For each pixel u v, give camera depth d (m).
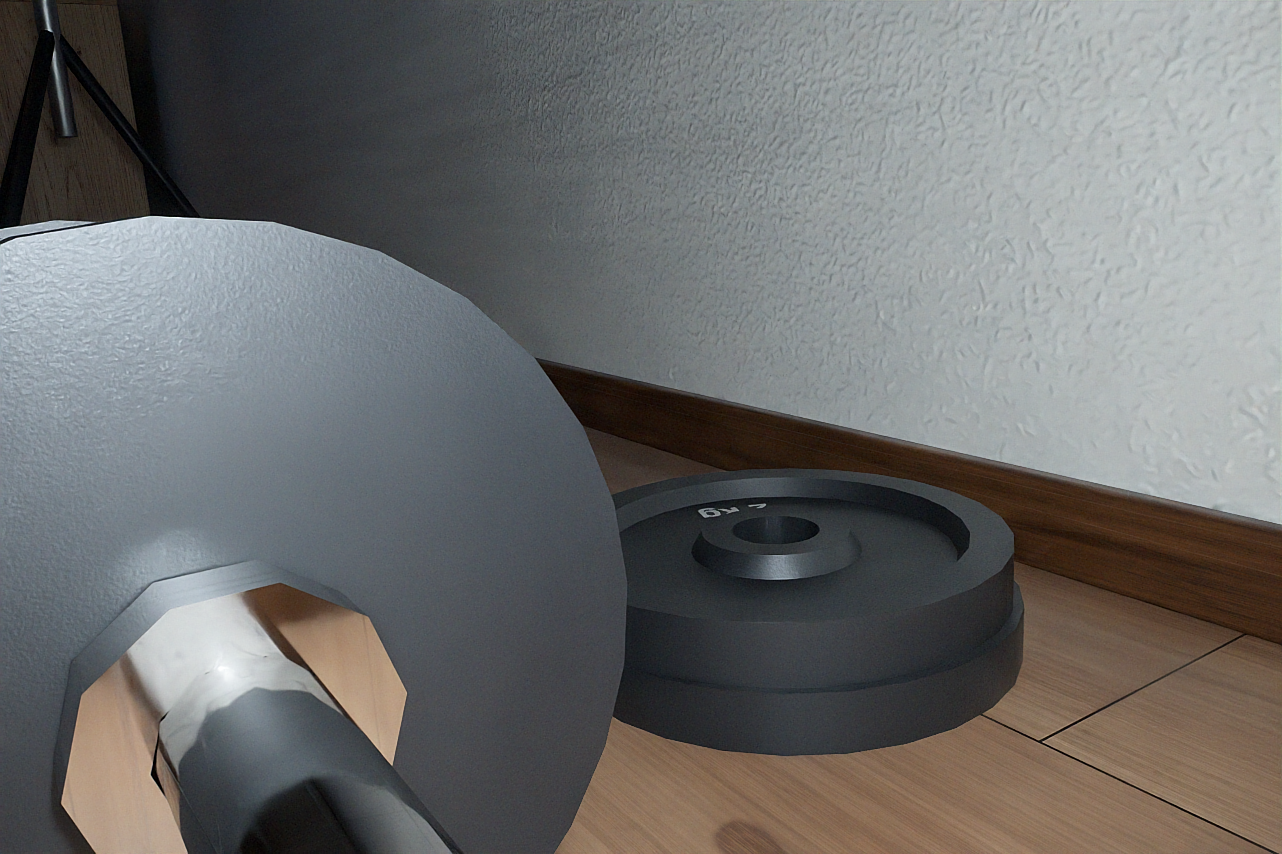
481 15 0.767
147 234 0.157
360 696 0.172
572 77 0.675
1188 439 0.370
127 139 1.151
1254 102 0.333
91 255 0.153
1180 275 0.362
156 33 1.773
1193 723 0.300
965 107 0.425
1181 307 0.364
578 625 0.211
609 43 0.633
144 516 0.162
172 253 0.159
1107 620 0.370
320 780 0.124
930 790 0.274
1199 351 0.361
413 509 0.187
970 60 0.419
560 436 0.202
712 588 0.335
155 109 1.895
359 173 1.044
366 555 0.184
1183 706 0.309
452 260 0.886
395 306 0.180
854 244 0.490
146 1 1.799
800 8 0.494
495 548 0.198
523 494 0.199
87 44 1.718
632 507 0.406
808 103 0.500
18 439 0.151
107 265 0.154
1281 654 0.338
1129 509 0.380
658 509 0.414
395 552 0.187
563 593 0.208
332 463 0.178
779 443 0.542
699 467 0.599
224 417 0.167
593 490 0.208
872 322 0.489
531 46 0.713
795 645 0.290
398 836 0.114
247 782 0.128
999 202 0.419
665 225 0.616
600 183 0.669
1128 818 0.258
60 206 1.733
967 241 0.436
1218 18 0.338
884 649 0.293
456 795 0.202
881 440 0.483
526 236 0.766
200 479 0.166
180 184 1.818
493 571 0.198
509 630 0.202
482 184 0.813
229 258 0.163
